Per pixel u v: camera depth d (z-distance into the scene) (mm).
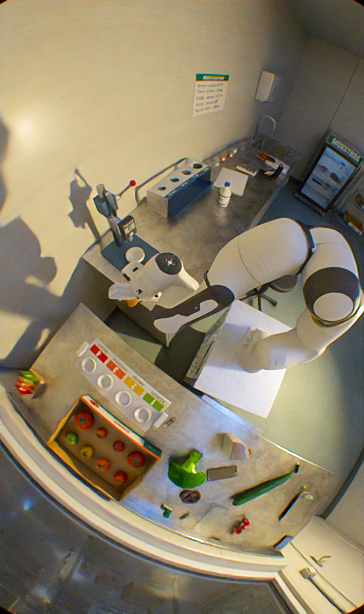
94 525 352
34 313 855
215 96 790
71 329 830
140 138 717
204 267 957
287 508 542
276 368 498
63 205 656
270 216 2347
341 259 234
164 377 784
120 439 676
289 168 1411
